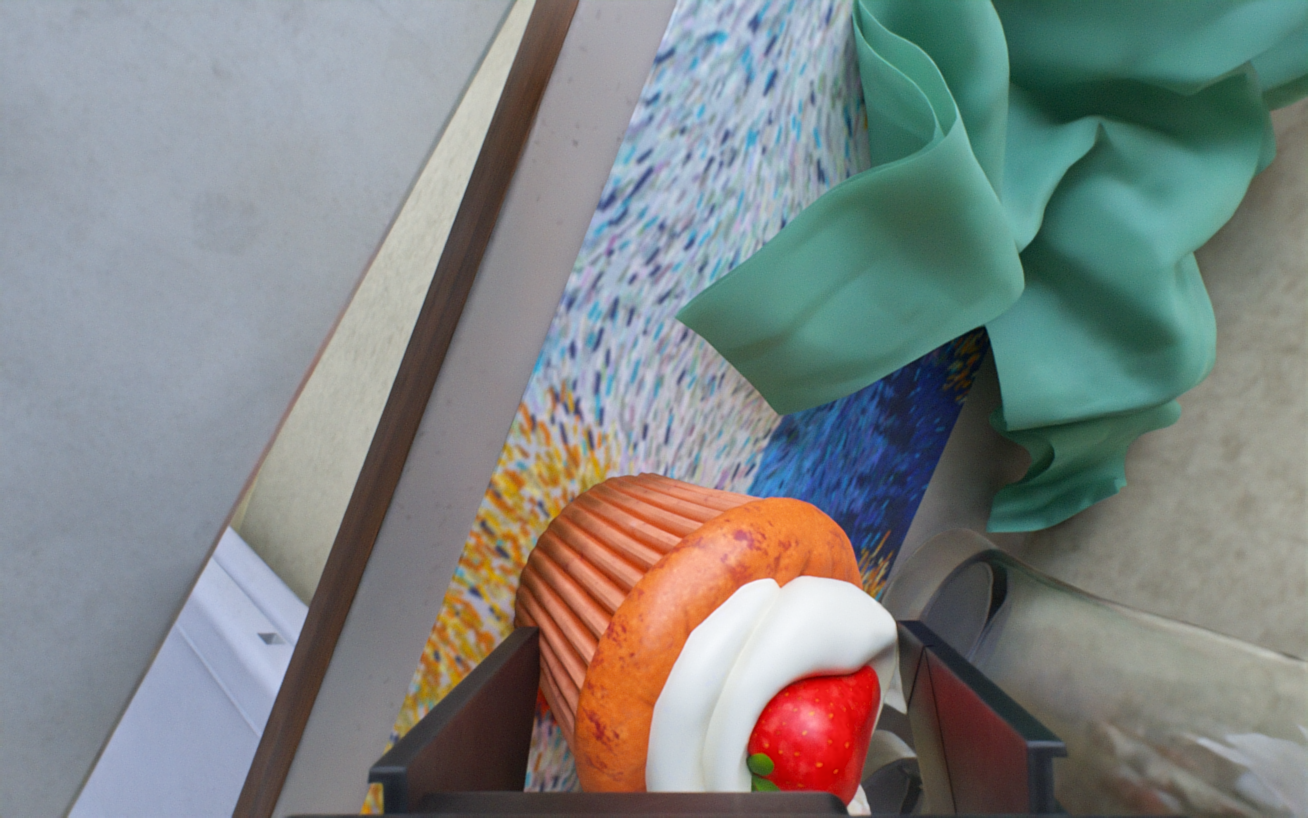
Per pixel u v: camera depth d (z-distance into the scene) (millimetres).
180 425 104
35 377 93
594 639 165
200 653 643
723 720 151
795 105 200
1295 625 291
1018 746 107
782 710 153
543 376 181
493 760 142
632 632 154
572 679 165
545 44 166
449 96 111
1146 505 330
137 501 104
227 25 94
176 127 94
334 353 873
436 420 170
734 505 174
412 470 170
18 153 87
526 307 175
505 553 189
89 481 100
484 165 172
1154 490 329
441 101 111
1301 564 293
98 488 101
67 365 95
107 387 98
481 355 172
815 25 196
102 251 94
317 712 175
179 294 100
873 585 290
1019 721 112
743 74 188
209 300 102
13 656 101
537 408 182
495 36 114
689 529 168
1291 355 308
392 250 831
